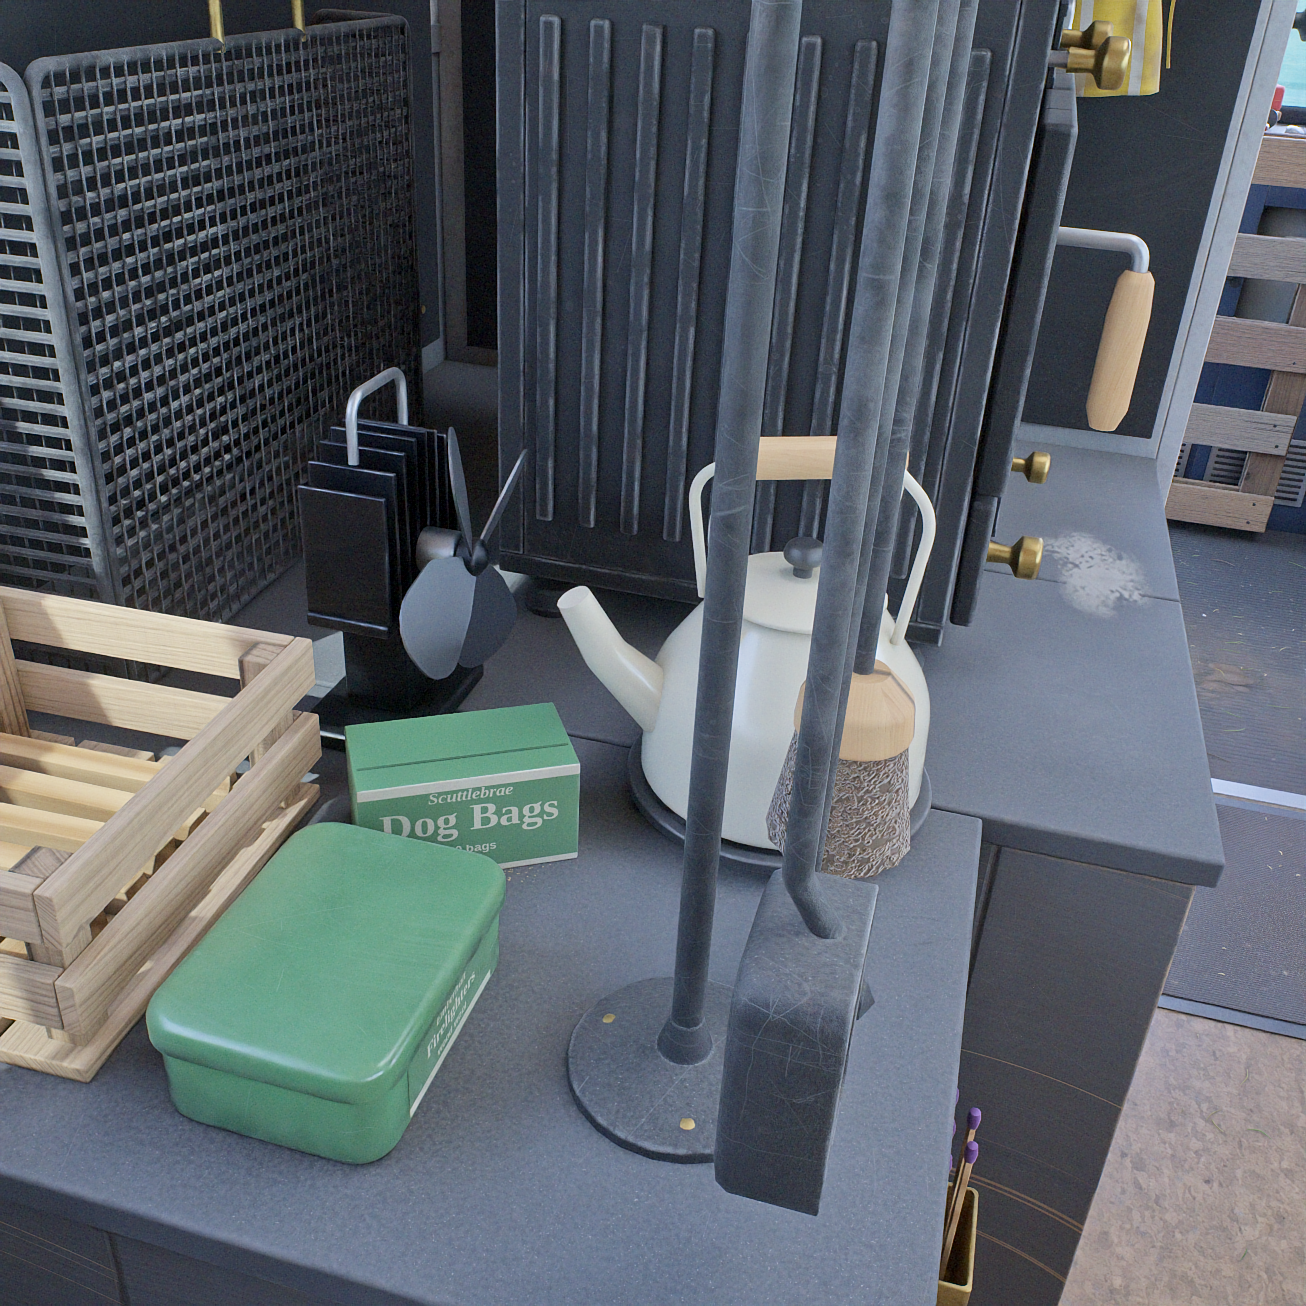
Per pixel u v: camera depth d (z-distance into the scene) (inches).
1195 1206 49.10
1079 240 29.63
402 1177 19.72
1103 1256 47.01
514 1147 20.31
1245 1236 48.07
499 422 32.86
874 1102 21.48
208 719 27.21
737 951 24.47
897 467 19.16
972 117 26.50
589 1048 21.76
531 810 25.66
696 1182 19.93
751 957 15.23
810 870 15.22
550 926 24.79
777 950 15.30
